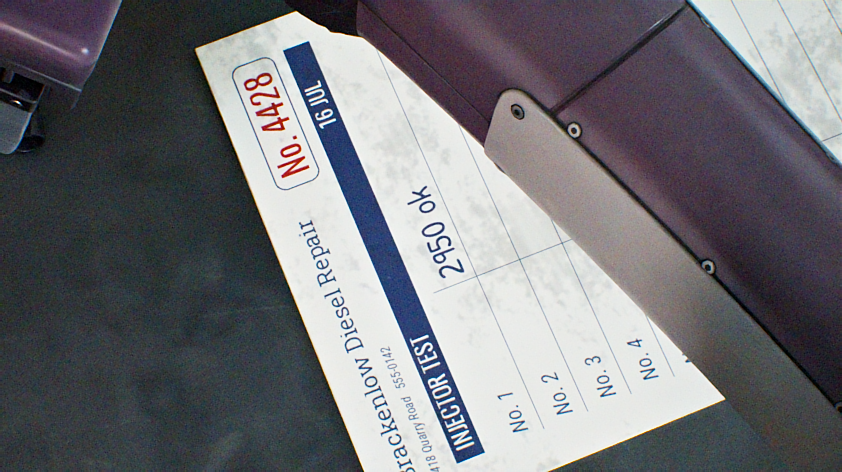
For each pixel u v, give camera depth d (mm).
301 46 834
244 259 802
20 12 601
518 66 491
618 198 487
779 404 484
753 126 485
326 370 780
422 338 784
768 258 474
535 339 782
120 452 773
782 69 823
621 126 484
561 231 799
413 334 785
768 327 476
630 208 486
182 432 776
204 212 810
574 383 775
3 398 783
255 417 777
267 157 815
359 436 770
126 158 820
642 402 771
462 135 816
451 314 787
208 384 783
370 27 529
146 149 822
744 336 479
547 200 515
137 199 813
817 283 472
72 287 800
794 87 820
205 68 831
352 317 788
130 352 789
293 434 774
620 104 484
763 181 480
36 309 797
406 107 822
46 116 829
